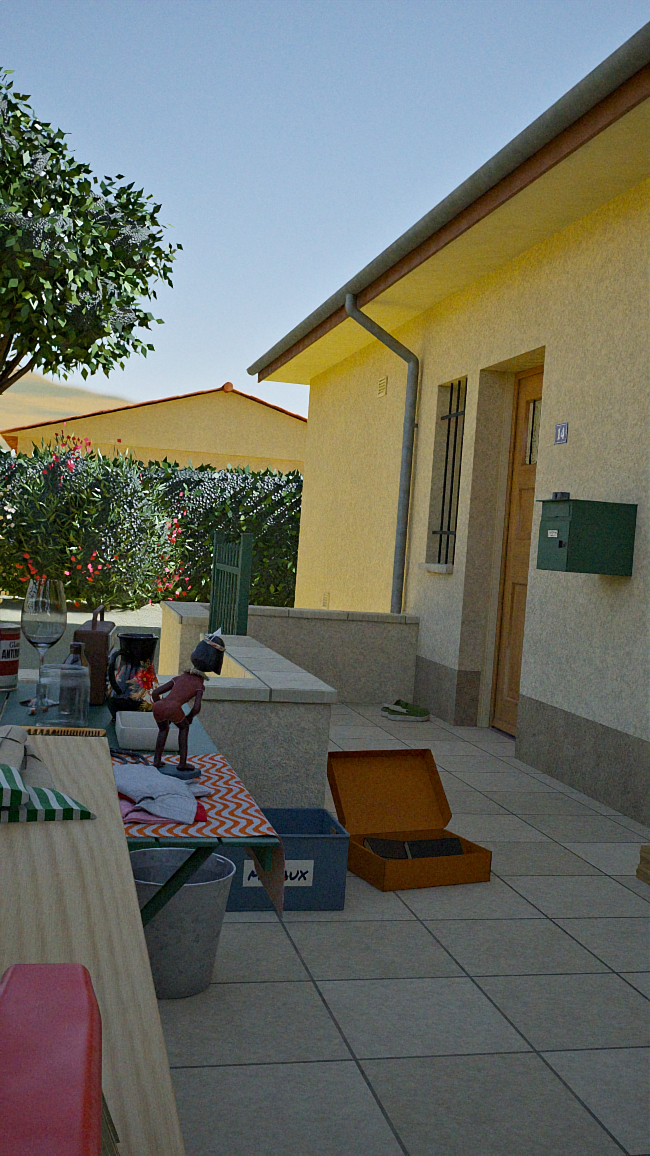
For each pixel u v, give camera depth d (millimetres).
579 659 5079
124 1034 440
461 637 6616
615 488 4845
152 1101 390
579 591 5121
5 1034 304
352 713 6843
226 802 1359
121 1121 375
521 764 5558
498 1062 2279
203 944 2488
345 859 3147
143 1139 365
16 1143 248
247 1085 2110
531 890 3470
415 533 7581
